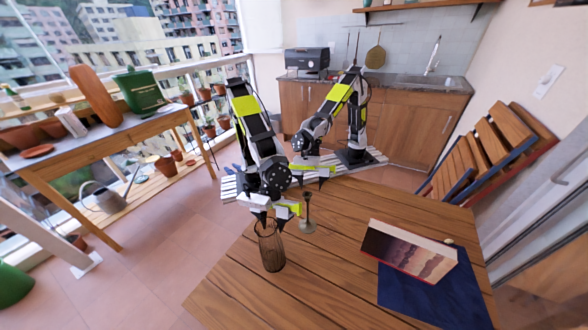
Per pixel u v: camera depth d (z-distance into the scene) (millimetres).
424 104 1675
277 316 506
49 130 1192
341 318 496
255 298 543
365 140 940
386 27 1913
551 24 824
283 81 2226
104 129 1319
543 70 792
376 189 876
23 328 1107
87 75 1178
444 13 1669
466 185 926
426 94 1627
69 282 1310
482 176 790
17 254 1395
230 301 540
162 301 1190
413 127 1825
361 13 1946
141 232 1621
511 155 704
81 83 1108
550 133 642
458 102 1552
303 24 2264
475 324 471
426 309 501
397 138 1959
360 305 517
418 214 751
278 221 511
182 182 2145
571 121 600
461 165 935
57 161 1079
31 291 1273
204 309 527
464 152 955
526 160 691
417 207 780
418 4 1569
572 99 619
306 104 2251
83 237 1607
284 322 495
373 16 1914
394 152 2059
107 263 1410
